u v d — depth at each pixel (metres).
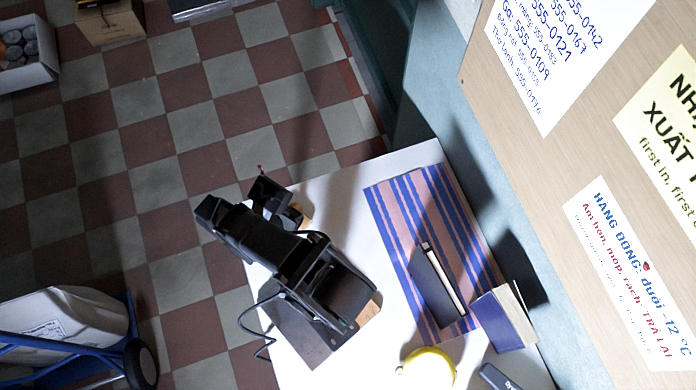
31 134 2.071
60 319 1.411
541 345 1.005
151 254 1.884
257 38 2.233
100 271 1.863
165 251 1.888
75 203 1.960
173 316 1.802
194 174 2.000
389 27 1.767
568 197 0.706
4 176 2.004
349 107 2.103
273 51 2.207
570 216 0.716
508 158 0.847
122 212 1.945
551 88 0.658
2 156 2.037
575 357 0.876
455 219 1.123
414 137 1.392
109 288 1.840
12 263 1.877
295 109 2.101
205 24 2.263
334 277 0.677
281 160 2.018
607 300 0.696
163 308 1.812
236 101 2.118
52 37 2.186
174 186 1.982
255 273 1.085
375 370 1.012
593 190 0.642
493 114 0.847
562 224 0.746
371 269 1.086
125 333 1.746
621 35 0.509
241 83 2.150
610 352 0.733
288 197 0.901
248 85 2.146
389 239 1.108
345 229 1.119
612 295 0.679
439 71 1.052
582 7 0.551
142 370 1.588
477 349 1.025
